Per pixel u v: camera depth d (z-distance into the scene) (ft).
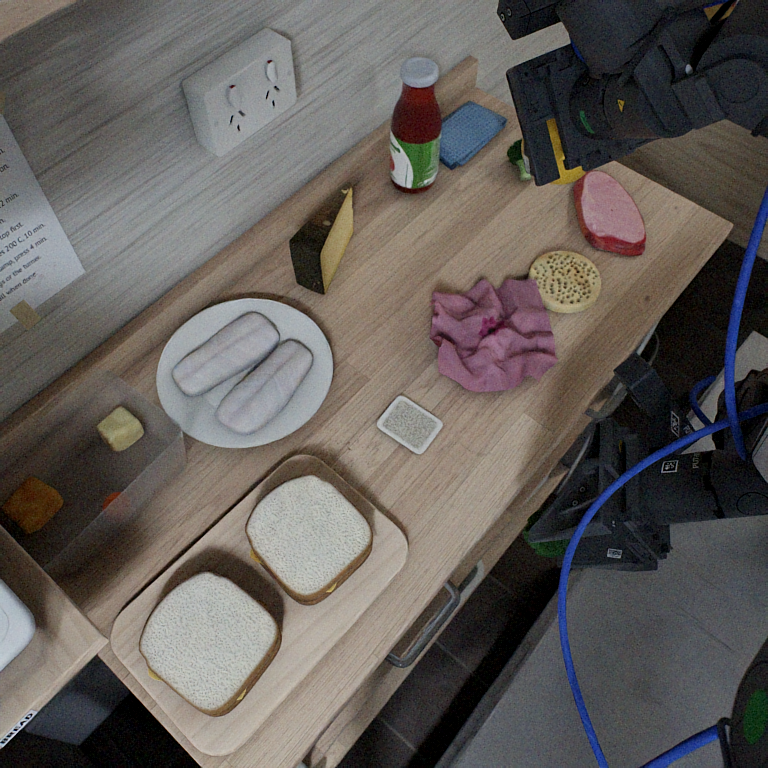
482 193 3.274
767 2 1.476
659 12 1.531
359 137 3.215
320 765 4.230
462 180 3.315
